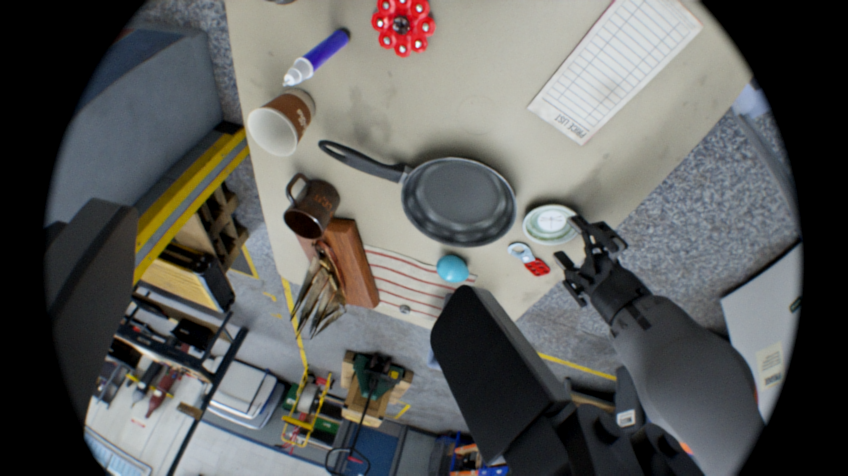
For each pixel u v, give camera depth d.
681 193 1.239
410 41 0.404
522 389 0.063
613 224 0.560
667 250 1.482
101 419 4.910
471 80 0.435
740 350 1.358
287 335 3.823
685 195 1.240
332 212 0.649
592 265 0.474
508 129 0.477
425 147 0.536
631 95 0.389
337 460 5.620
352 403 3.647
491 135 0.491
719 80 0.340
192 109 1.291
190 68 1.186
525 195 0.561
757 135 0.757
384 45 0.414
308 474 5.402
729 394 0.270
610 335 0.431
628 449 0.053
